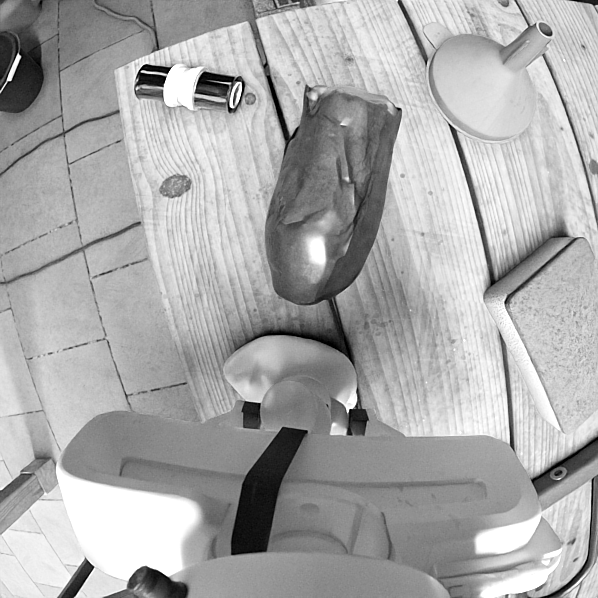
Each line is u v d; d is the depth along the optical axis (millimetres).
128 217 1156
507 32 250
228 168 272
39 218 1167
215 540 117
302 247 218
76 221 1164
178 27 1084
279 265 228
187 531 107
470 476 140
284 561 71
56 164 1146
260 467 126
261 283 280
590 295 227
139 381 1208
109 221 1159
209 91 238
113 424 161
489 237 270
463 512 118
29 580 1379
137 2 1074
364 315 279
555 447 285
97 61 1103
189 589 67
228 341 285
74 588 604
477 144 263
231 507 119
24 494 1034
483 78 218
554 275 227
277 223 227
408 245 273
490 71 211
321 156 217
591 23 241
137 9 1077
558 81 253
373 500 132
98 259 1173
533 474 289
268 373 246
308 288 224
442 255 273
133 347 1197
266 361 249
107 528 108
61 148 1139
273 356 249
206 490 131
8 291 1199
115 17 1082
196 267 280
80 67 1106
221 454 152
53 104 1123
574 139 258
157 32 1087
